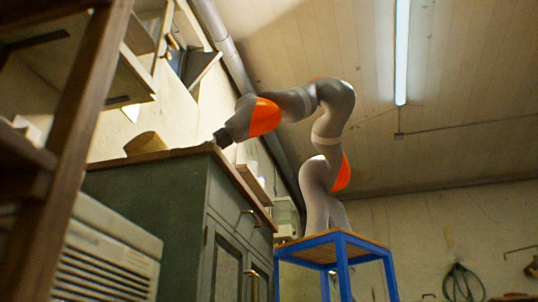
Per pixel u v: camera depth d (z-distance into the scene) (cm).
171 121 177.8
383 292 415.8
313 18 247.9
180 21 220.1
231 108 271.7
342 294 127.2
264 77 295.8
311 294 184.4
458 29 256.6
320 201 164.1
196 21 230.3
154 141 118.7
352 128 356.6
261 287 132.4
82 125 53.8
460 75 295.4
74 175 50.8
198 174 101.1
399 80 289.6
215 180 105.2
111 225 69.7
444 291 399.9
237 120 130.4
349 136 368.3
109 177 109.6
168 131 173.5
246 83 276.3
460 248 417.1
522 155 401.9
